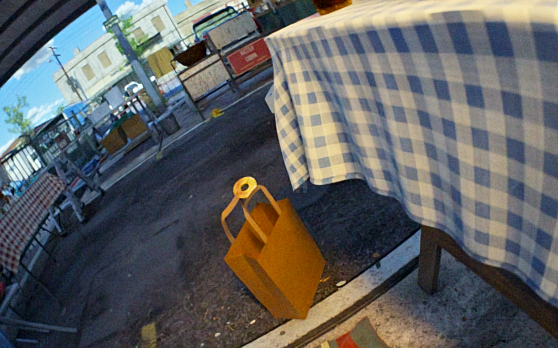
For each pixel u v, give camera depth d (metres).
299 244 0.937
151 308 1.266
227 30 3.611
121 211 2.584
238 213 1.619
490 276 0.493
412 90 0.237
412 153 0.282
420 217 0.318
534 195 0.153
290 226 0.910
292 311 0.890
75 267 2.077
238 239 0.889
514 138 0.154
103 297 1.520
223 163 2.305
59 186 2.329
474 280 0.709
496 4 0.121
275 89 0.559
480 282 0.692
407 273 0.865
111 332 1.222
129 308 1.333
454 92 0.189
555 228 0.141
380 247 1.000
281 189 1.616
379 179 0.386
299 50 0.403
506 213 0.190
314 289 0.977
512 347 0.489
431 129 0.240
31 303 1.931
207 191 2.030
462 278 0.736
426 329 0.675
